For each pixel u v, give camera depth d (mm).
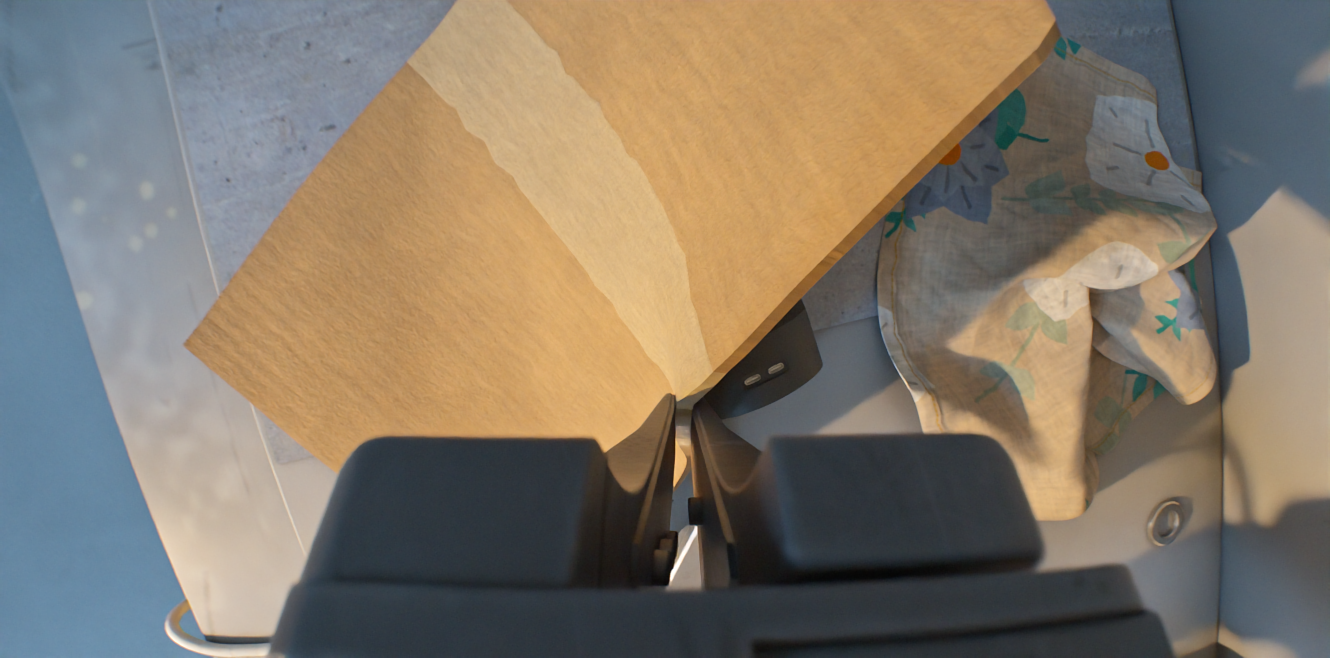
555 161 184
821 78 104
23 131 213
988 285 238
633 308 170
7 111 903
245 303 211
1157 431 288
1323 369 231
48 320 962
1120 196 230
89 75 214
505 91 195
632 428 203
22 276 944
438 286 220
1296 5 204
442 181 213
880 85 94
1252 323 264
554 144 183
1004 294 242
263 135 208
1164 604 307
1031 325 255
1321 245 220
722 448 100
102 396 998
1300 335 239
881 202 92
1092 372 274
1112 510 290
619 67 158
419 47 212
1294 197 227
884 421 263
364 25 208
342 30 207
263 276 211
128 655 1069
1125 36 253
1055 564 289
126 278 228
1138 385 281
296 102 208
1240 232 259
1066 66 250
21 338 958
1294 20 206
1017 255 234
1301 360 241
